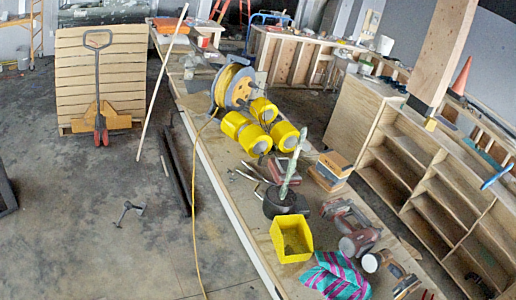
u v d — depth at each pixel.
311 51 4.773
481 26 5.685
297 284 0.855
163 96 3.708
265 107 1.602
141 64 2.711
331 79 5.274
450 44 2.122
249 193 1.173
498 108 5.687
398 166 2.707
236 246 2.046
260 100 1.642
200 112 1.622
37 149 2.259
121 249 1.750
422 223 2.489
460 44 2.122
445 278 2.058
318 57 4.740
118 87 2.679
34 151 2.223
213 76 2.126
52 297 1.245
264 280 1.814
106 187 2.177
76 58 2.331
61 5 3.818
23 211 1.658
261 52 4.241
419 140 2.583
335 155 1.281
